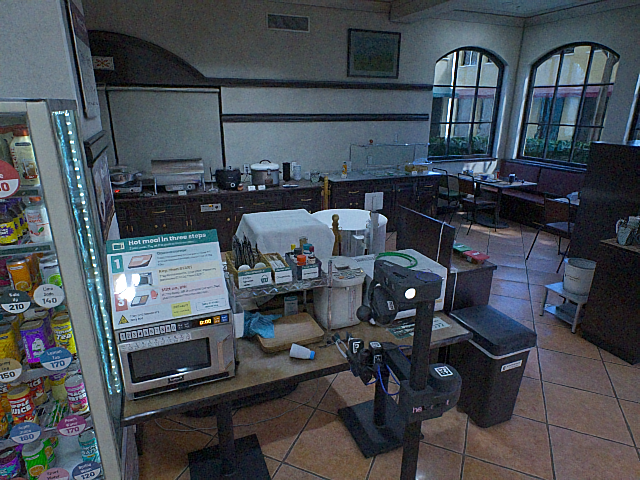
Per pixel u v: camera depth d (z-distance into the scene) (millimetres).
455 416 2531
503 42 6655
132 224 4726
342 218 4124
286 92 5572
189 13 4859
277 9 5213
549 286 3656
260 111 5517
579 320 3515
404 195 6027
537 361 3083
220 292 1635
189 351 1794
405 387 1176
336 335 1688
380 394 2333
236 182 5175
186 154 5308
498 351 2202
